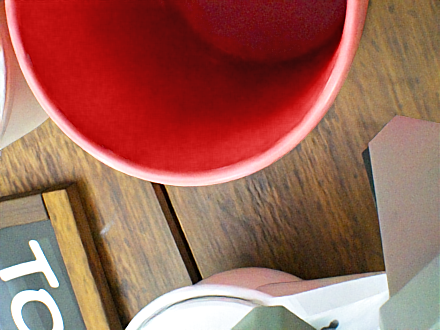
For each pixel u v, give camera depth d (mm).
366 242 372
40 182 414
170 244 401
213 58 358
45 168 411
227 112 321
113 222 407
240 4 356
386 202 121
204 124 312
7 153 416
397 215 115
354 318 330
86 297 409
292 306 327
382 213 120
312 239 379
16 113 343
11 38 290
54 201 402
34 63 291
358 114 360
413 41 346
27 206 408
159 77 332
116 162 289
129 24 337
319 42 350
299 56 353
